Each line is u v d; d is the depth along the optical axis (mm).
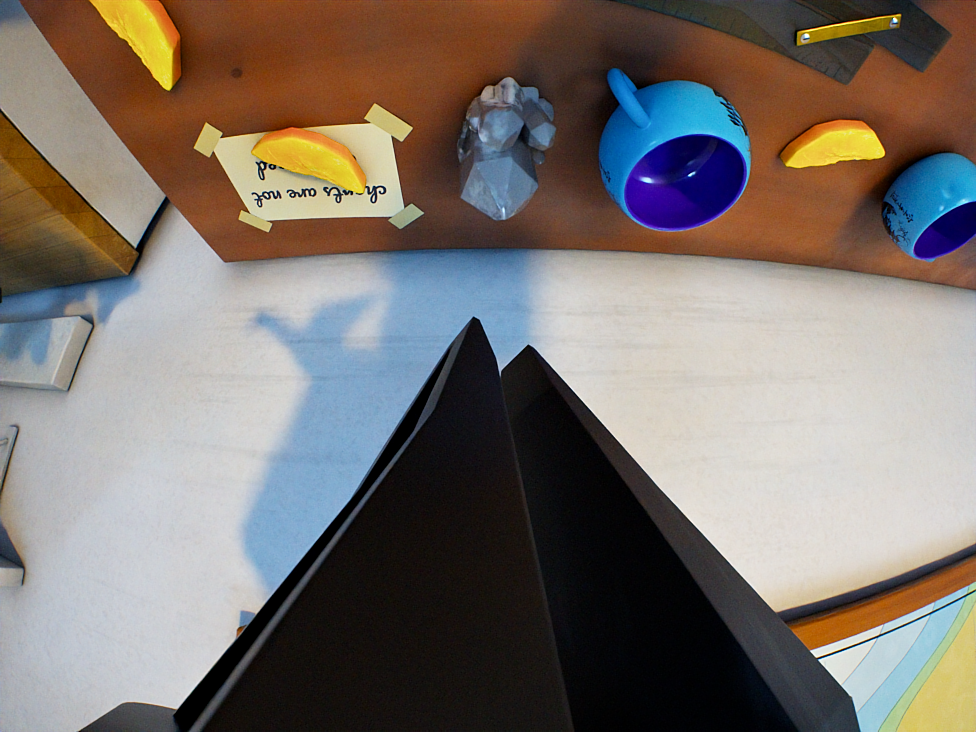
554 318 366
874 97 184
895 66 157
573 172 294
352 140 263
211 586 261
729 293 376
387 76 218
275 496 297
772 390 328
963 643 179
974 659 168
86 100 282
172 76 180
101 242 348
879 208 278
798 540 267
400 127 255
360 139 263
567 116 247
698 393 329
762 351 346
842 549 258
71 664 210
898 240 252
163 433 321
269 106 228
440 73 218
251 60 194
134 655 226
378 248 384
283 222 341
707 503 288
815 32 155
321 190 308
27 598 231
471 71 217
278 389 340
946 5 107
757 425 314
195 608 252
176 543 275
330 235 363
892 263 348
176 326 376
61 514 277
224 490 298
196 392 340
